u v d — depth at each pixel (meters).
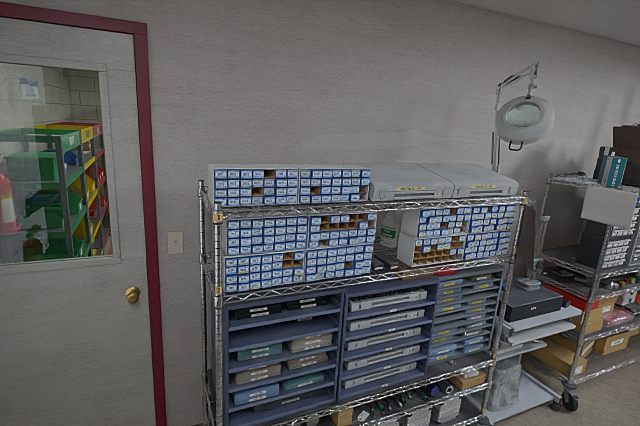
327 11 1.838
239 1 1.664
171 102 1.650
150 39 1.560
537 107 1.601
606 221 2.251
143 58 1.556
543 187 2.850
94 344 1.766
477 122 2.416
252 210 1.272
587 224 2.457
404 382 1.838
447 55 2.193
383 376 1.831
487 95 2.395
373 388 1.767
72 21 1.430
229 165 1.326
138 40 1.533
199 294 1.921
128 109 1.588
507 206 1.829
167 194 1.737
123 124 1.594
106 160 1.596
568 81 2.677
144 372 1.901
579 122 2.839
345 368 1.736
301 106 1.901
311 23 1.820
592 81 2.785
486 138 2.483
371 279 1.730
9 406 1.679
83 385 1.791
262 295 1.450
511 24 2.335
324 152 2.017
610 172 2.223
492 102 2.427
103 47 1.500
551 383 2.778
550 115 1.553
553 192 2.915
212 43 1.660
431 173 1.750
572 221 3.113
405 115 2.174
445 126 2.316
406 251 1.702
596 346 2.868
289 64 1.824
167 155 1.696
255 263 1.343
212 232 1.870
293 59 1.826
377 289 1.629
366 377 1.785
